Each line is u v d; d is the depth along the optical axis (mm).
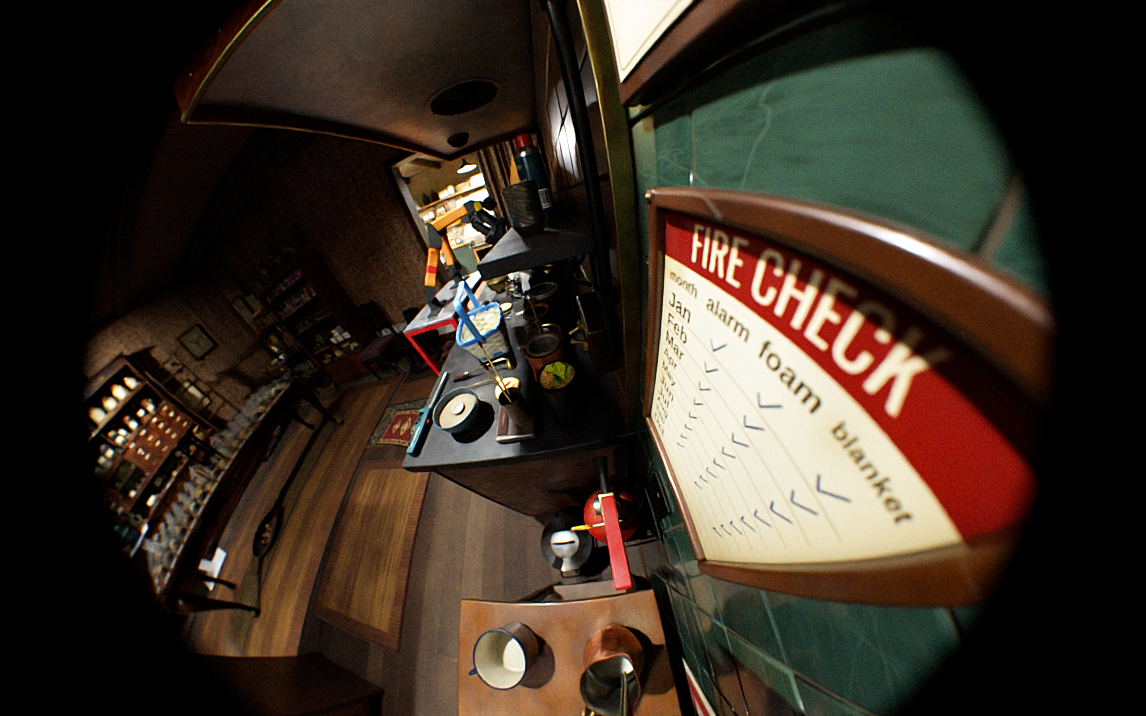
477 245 4156
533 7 124
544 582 769
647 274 173
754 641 62
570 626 261
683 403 140
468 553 901
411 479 1284
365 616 590
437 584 775
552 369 334
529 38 229
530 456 410
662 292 135
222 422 1306
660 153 94
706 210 63
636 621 250
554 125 313
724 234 66
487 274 219
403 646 510
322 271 1728
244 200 961
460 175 3641
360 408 2032
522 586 762
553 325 727
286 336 1896
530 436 419
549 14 67
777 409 59
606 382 502
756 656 56
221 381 1390
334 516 1068
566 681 185
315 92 138
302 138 907
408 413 1810
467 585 774
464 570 833
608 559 807
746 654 64
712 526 113
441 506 1122
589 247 213
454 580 793
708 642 122
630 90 74
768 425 63
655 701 138
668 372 158
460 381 618
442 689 380
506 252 226
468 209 888
